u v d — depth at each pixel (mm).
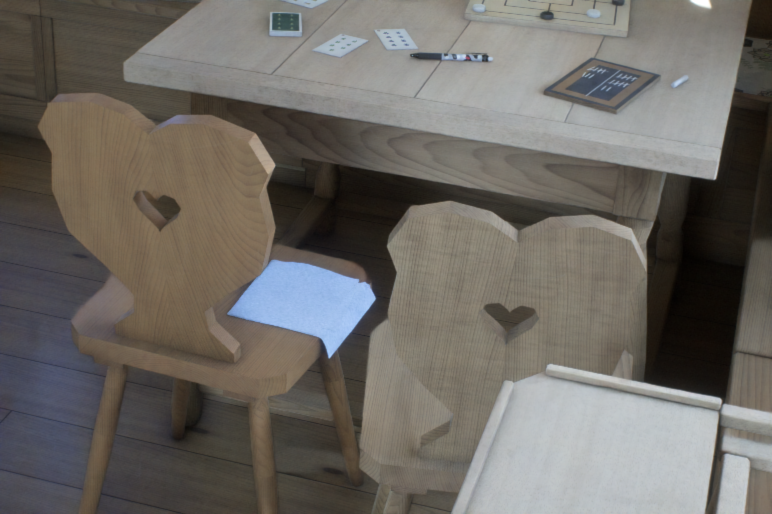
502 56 2442
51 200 3517
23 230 3375
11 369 2862
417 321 1776
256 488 2210
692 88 2359
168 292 2062
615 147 2149
